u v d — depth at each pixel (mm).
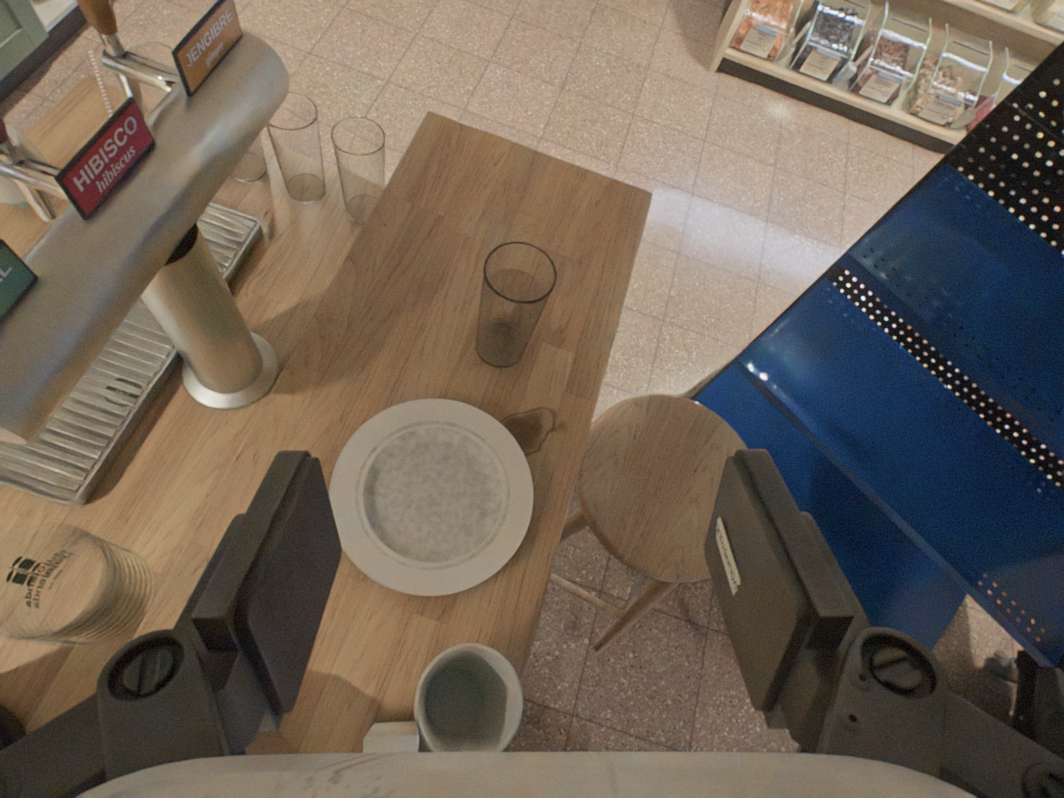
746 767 58
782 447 1767
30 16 1881
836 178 2523
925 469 1386
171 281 546
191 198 514
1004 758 77
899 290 1047
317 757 61
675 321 2065
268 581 95
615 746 1491
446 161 792
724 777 57
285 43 2282
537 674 1527
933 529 1324
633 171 2328
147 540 680
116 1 2219
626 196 824
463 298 709
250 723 93
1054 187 1116
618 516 961
